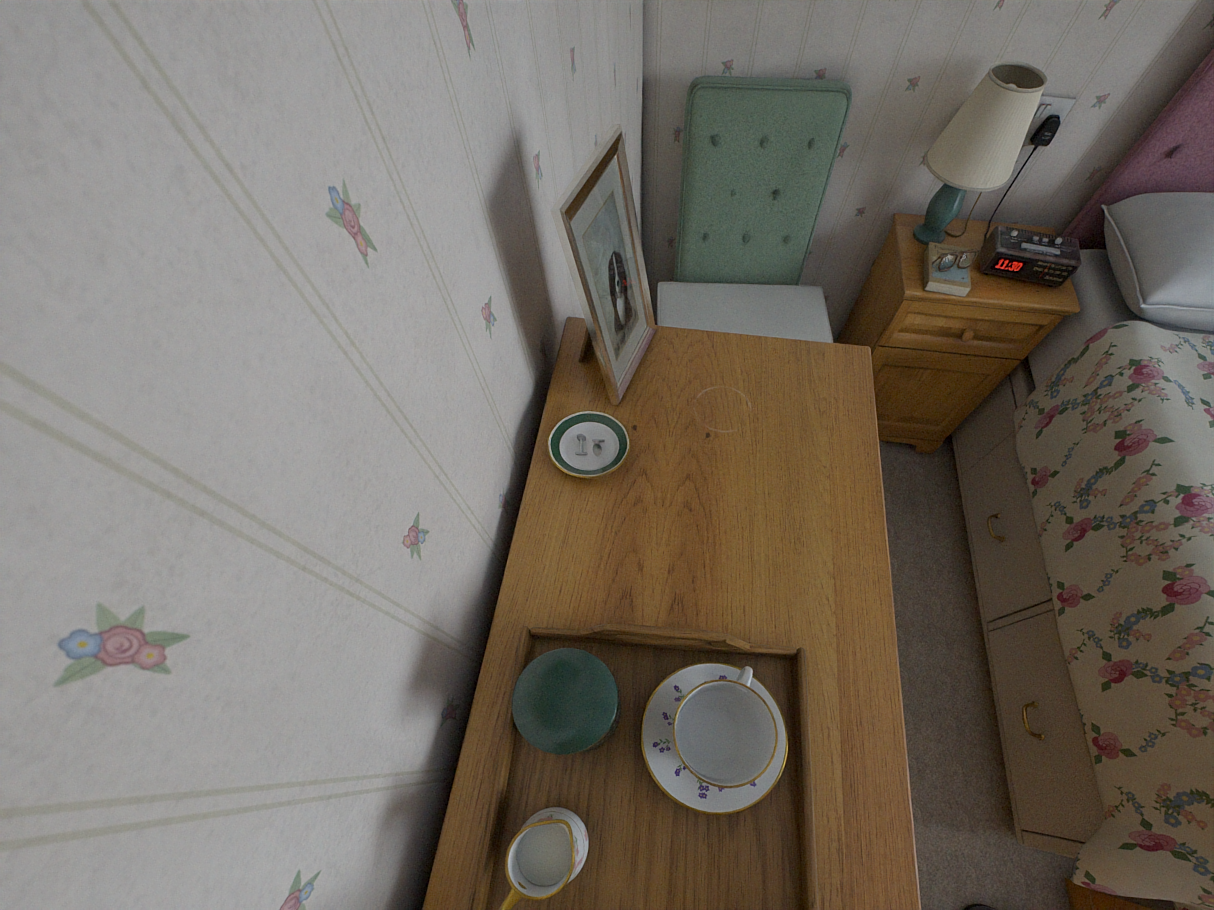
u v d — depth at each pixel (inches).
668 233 55.15
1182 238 39.41
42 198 4.56
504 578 17.05
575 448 18.96
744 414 20.10
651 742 14.21
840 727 15.39
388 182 9.58
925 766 51.99
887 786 14.76
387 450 10.53
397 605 11.64
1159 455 36.89
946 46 38.81
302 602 8.50
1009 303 45.31
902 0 36.77
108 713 5.61
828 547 17.83
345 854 10.62
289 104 7.13
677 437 19.56
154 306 5.62
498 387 16.60
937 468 66.90
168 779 6.42
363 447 9.71
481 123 13.24
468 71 12.23
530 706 11.79
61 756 5.20
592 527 17.89
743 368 21.06
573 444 19.03
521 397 19.15
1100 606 39.93
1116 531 39.26
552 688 11.96
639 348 20.60
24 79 4.36
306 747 9.00
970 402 57.98
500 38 13.83
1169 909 40.61
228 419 6.71
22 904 5.00
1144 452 37.68
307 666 8.80
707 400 20.33
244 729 7.55
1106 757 38.22
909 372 54.92
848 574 17.44
